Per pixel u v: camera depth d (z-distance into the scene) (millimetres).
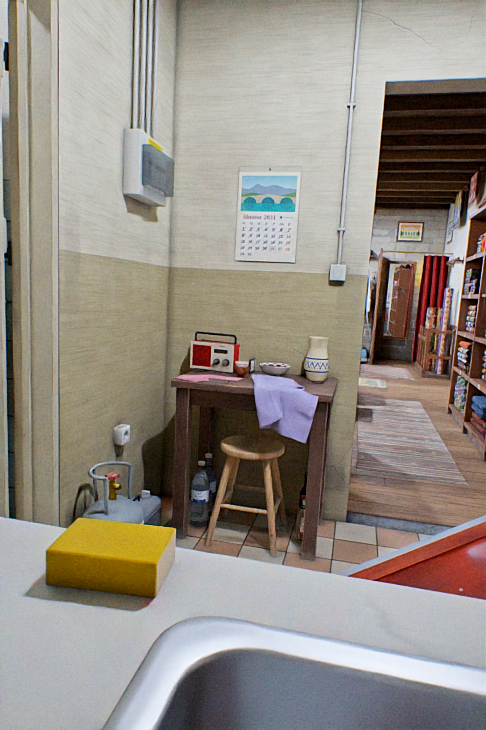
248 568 439
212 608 381
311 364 2366
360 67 2281
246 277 2531
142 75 2075
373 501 2878
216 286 2573
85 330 1858
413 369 8505
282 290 2499
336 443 2543
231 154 2465
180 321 2643
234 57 2399
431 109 4370
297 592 407
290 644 344
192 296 2609
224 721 338
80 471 1911
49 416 1710
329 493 2588
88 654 327
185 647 335
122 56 1950
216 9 2388
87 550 396
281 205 2439
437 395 6252
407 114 4839
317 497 2150
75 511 1900
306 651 338
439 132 4950
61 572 395
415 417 4990
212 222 2532
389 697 319
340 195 2376
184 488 2287
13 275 1667
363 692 323
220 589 406
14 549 449
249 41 2374
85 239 1805
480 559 1201
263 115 2406
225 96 2434
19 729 270
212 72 2432
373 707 322
